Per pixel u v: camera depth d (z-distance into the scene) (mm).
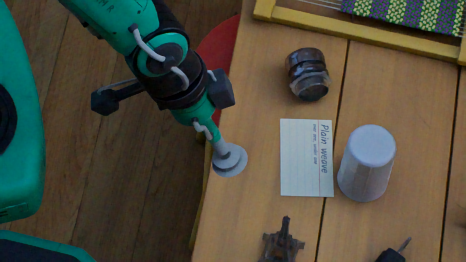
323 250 1846
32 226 2654
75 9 1278
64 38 2869
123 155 2738
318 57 1933
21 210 1493
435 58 2003
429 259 1846
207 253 1837
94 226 2659
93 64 2841
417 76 1988
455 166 1918
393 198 1889
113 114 2783
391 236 1861
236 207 1873
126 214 2675
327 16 2034
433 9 2007
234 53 1995
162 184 2710
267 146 1921
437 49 1994
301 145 1923
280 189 1889
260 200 1880
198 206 2689
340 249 1848
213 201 1876
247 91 1964
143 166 2728
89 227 2658
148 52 1335
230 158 1589
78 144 2747
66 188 2698
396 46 1999
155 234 2656
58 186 2699
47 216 2666
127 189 2701
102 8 1283
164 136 2763
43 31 2875
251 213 1869
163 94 1415
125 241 2646
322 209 1879
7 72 1528
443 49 1994
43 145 1513
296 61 1930
